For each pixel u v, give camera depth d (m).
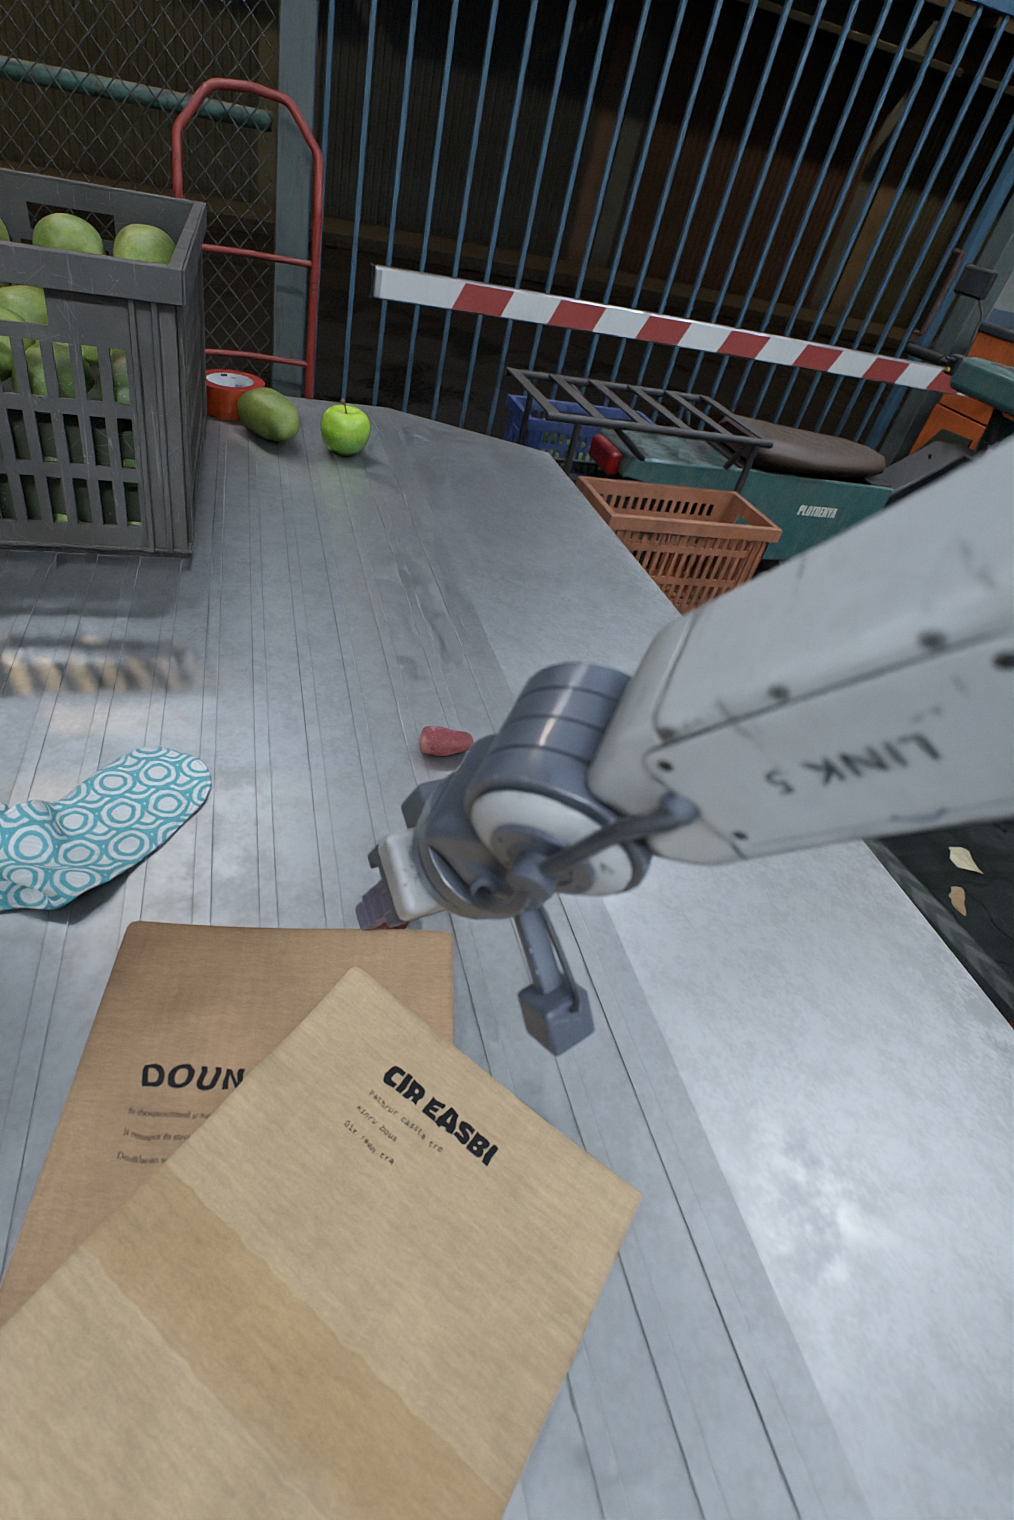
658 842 0.220
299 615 0.800
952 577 0.127
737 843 0.201
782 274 2.824
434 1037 0.450
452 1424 0.316
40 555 0.801
